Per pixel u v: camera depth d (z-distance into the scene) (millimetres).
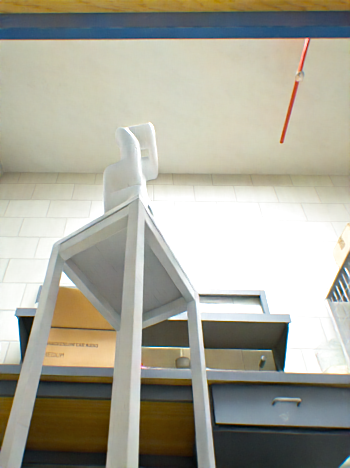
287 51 2664
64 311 1513
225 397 1262
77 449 1777
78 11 535
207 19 504
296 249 2713
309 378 1286
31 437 1702
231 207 3038
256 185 3226
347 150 3149
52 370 1324
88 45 2693
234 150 3193
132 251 755
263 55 2688
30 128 3137
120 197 1205
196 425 831
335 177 3281
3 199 3162
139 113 3012
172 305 1084
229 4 521
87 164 3344
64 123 3095
